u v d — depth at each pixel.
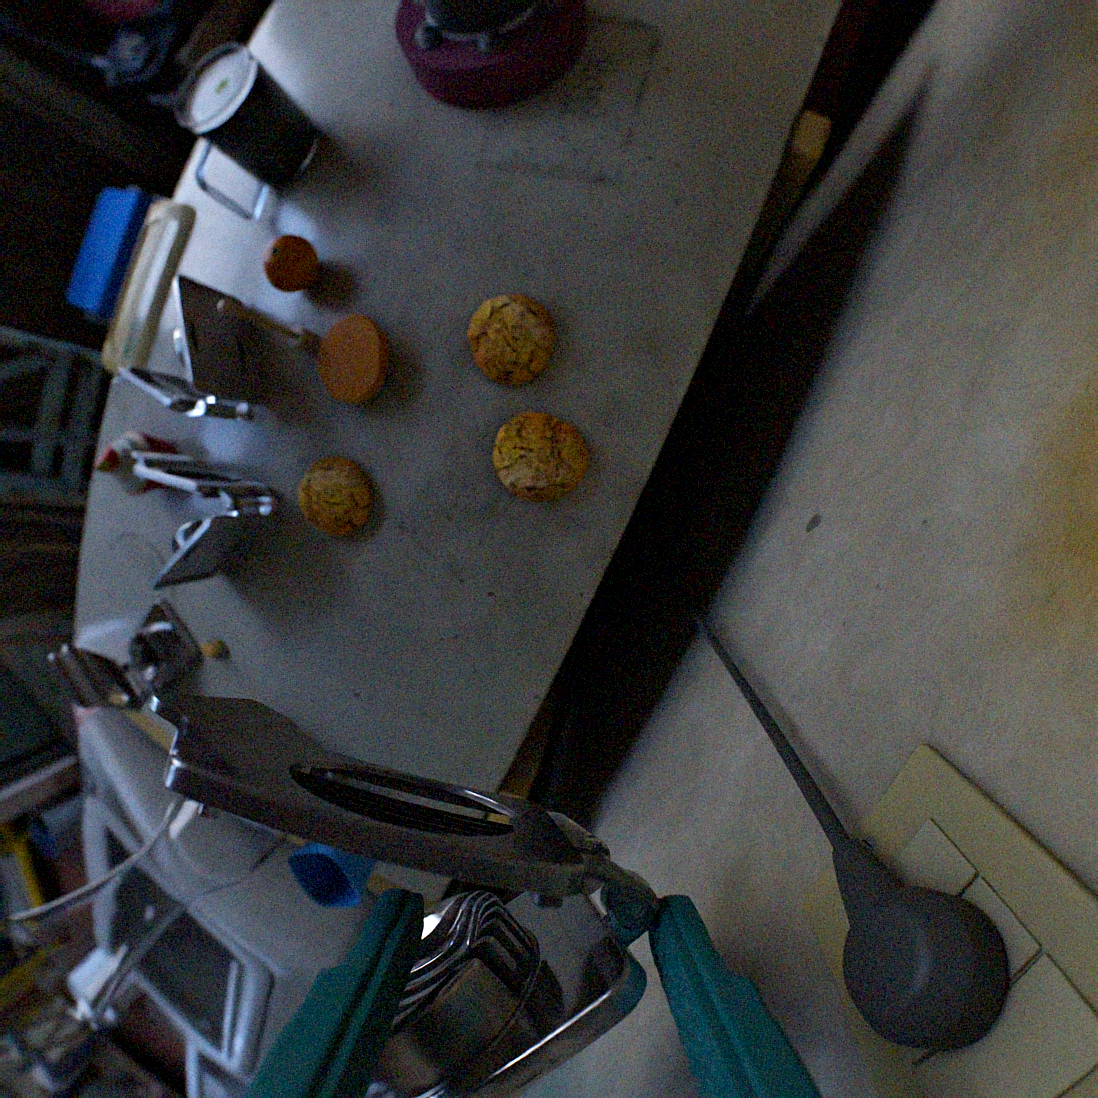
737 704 0.280
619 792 0.426
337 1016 0.061
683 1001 0.072
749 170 0.299
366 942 0.083
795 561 0.289
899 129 0.345
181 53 0.769
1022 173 0.149
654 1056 0.153
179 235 0.389
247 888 0.437
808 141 0.289
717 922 0.177
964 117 0.215
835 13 0.266
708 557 0.521
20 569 1.299
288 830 0.083
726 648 0.344
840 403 0.311
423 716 0.399
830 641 0.209
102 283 0.994
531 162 0.326
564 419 0.348
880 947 0.074
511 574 0.369
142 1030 2.395
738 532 0.446
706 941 0.086
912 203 0.277
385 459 0.376
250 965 0.396
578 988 0.086
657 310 0.326
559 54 0.286
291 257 0.326
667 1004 0.170
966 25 0.224
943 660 0.132
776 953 0.133
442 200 0.342
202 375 0.326
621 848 0.342
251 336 0.387
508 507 0.363
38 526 1.325
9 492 0.890
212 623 0.433
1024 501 0.119
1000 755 0.095
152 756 0.532
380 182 0.349
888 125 0.384
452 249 0.346
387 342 0.347
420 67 0.291
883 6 0.573
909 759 0.121
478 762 0.395
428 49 0.282
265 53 0.354
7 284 0.950
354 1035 0.058
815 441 0.335
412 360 0.363
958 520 0.150
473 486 0.366
